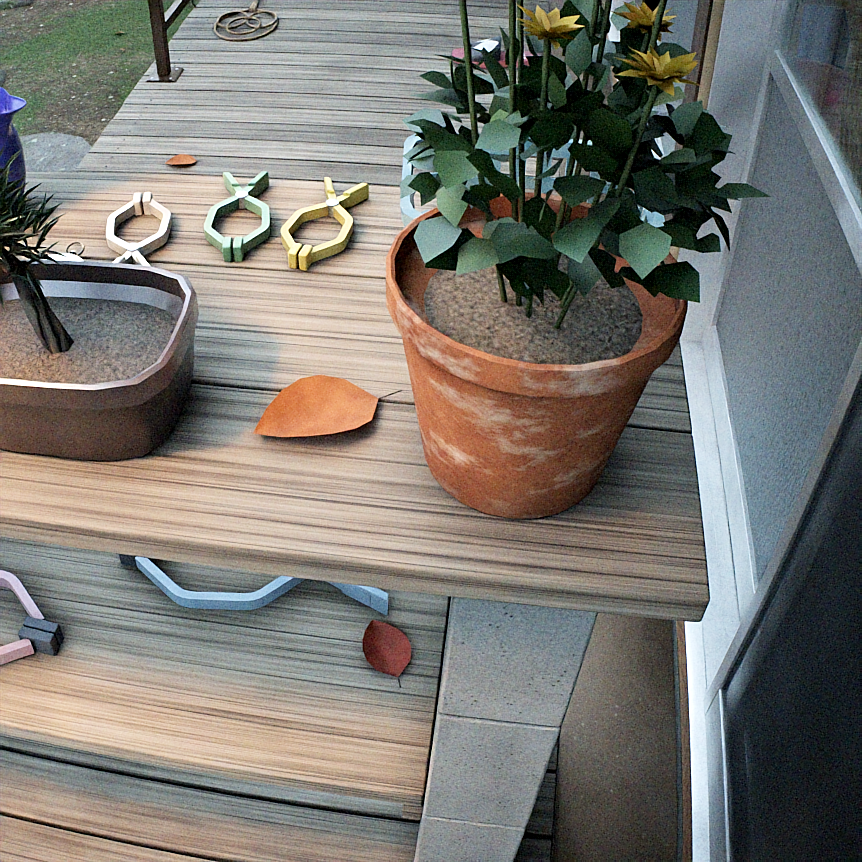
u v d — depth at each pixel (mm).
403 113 2733
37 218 644
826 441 995
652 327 570
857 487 912
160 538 652
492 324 581
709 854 1204
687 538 615
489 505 632
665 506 636
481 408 561
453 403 575
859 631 852
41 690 1041
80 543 675
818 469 1012
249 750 976
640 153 508
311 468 685
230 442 708
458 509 649
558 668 706
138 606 1114
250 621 1090
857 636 855
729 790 1184
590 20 512
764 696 1122
